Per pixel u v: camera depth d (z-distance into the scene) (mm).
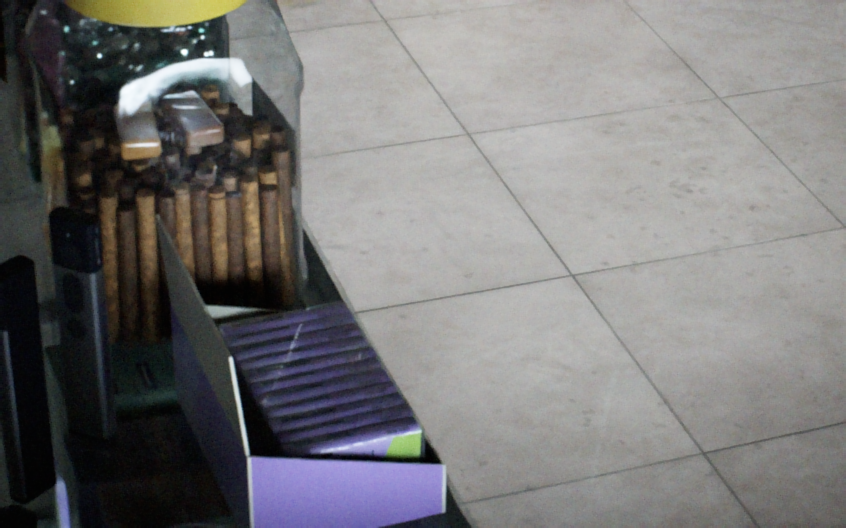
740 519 2564
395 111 3455
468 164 3312
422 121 3429
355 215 3154
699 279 3049
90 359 1098
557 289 3004
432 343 2865
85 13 1135
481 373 2809
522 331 2904
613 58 3673
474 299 2969
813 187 3308
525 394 2772
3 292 1012
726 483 2626
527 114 3471
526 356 2851
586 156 3356
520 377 2806
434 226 3139
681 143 3412
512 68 3617
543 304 2968
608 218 3188
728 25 3820
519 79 3582
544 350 2866
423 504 1084
